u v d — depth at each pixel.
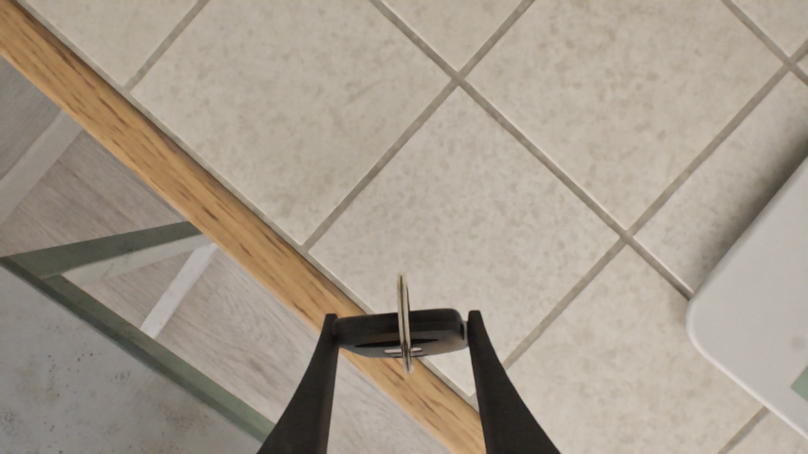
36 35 0.249
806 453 0.269
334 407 1.190
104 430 0.437
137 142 0.253
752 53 0.254
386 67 0.252
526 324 0.263
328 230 0.258
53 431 0.437
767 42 0.254
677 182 0.259
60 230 1.154
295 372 1.183
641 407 0.266
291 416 0.132
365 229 0.258
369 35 0.251
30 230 1.153
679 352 0.265
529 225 0.259
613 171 0.257
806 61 0.254
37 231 1.153
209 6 0.249
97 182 1.147
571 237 0.260
